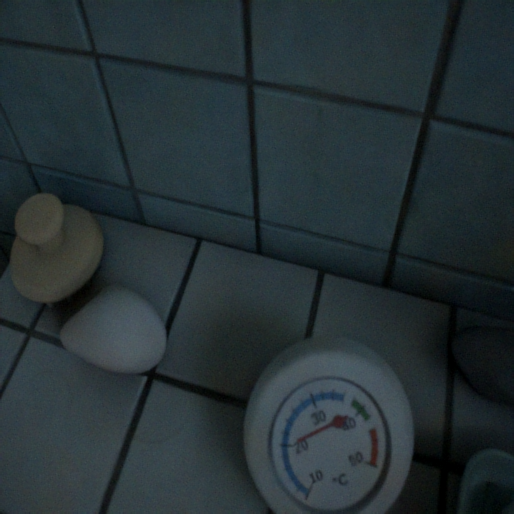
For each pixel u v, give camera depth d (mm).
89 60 314
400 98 266
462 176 288
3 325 379
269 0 249
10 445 328
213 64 287
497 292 349
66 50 317
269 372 277
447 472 313
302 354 270
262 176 340
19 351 367
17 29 312
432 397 335
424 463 316
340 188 326
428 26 233
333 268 389
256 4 252
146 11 274
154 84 311
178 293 389
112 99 331
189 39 279
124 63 309
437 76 253
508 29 222
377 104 277
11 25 311
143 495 309
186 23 272
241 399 342
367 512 272
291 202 350
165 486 312
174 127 332
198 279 391
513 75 236
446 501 303
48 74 332
